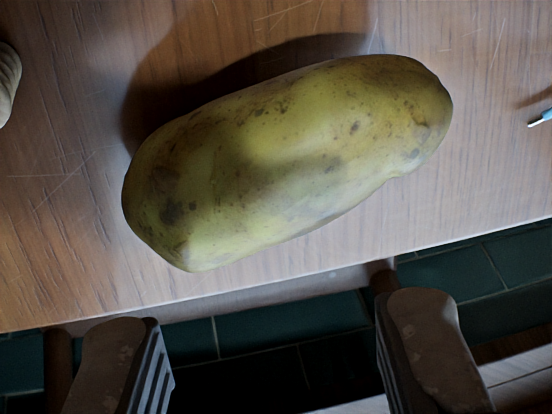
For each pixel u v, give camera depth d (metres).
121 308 0.266
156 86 0.208
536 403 0.812
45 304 0.257
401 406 0.087
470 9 0.210
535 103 0.240
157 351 0.109
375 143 0.167
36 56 0.192
